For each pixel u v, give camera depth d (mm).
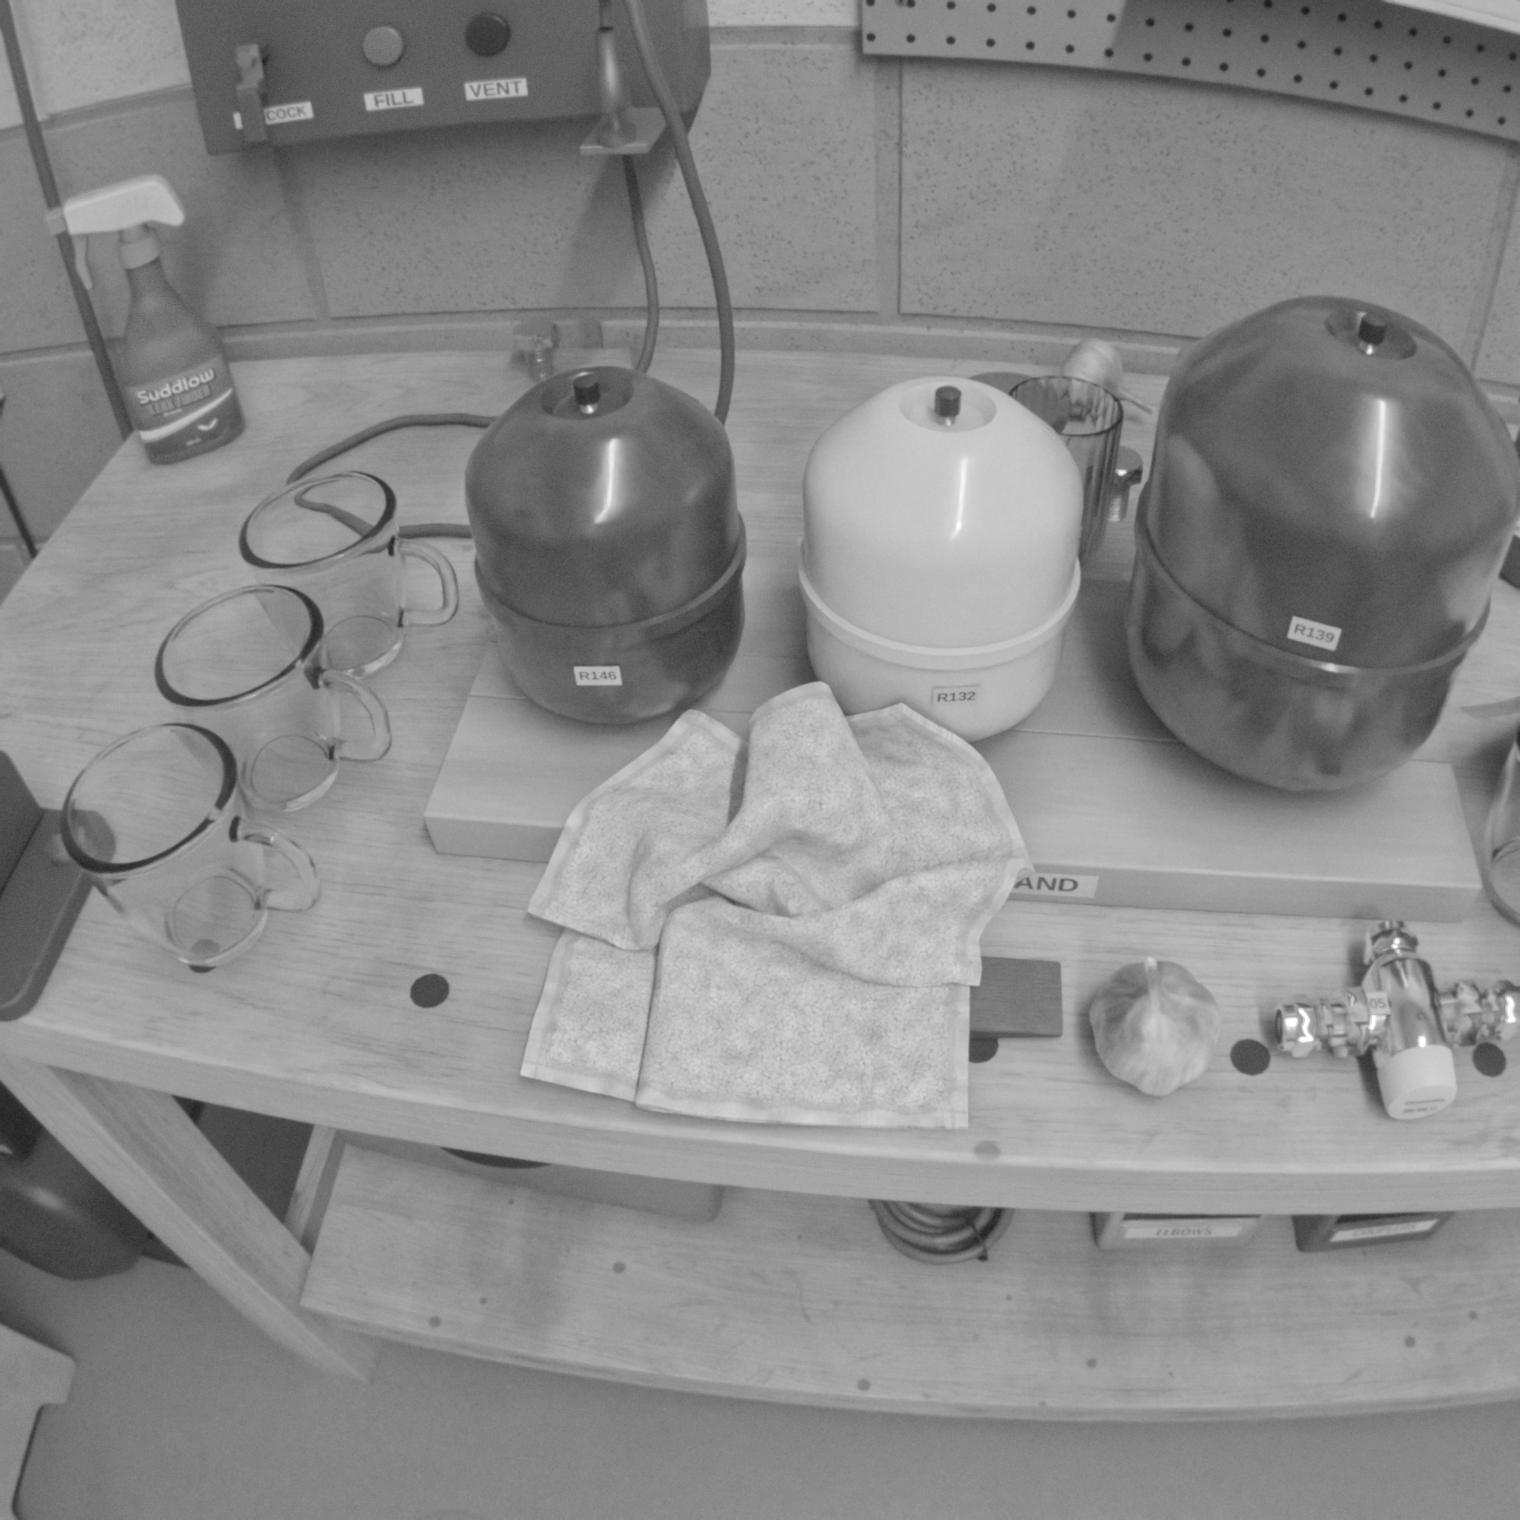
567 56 692
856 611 538
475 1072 535
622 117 704
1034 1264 1085
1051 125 781
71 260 870
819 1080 514
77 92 807
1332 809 575
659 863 535
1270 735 519
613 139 664
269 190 876
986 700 558
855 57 764
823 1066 517
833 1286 1082
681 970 528
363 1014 556
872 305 908
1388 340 465
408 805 640
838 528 517
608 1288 1086
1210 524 480
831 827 540
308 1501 1142
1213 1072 519
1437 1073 470
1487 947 550
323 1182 1187
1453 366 445
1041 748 609
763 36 764
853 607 537
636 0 566
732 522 566
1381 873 548
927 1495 1150
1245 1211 517
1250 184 785
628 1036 528
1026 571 512
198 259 926
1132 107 761
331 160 855
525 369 931
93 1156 821
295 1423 1205
